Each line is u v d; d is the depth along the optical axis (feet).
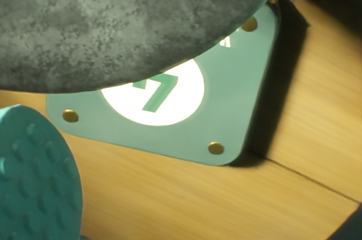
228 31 0.456
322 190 1.282
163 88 1.127
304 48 1.110
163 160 1.288
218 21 0.451
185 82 1.115
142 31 0.459
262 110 1.193
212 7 0.445
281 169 1.267
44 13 0.455
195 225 1.377
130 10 0.450
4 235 0.284
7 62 0.481
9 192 0.295
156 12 0.450
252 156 1.257
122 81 0.486
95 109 1.172
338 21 1.073
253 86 1.103
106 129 1.194
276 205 1.317
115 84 0.488
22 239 0.290
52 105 1.179
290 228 1.348
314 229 1.342
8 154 0.302
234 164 1.271
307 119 1.191
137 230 1.407
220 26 0.453
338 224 1.326
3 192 0.291
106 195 1.361
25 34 0.466
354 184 1.262
